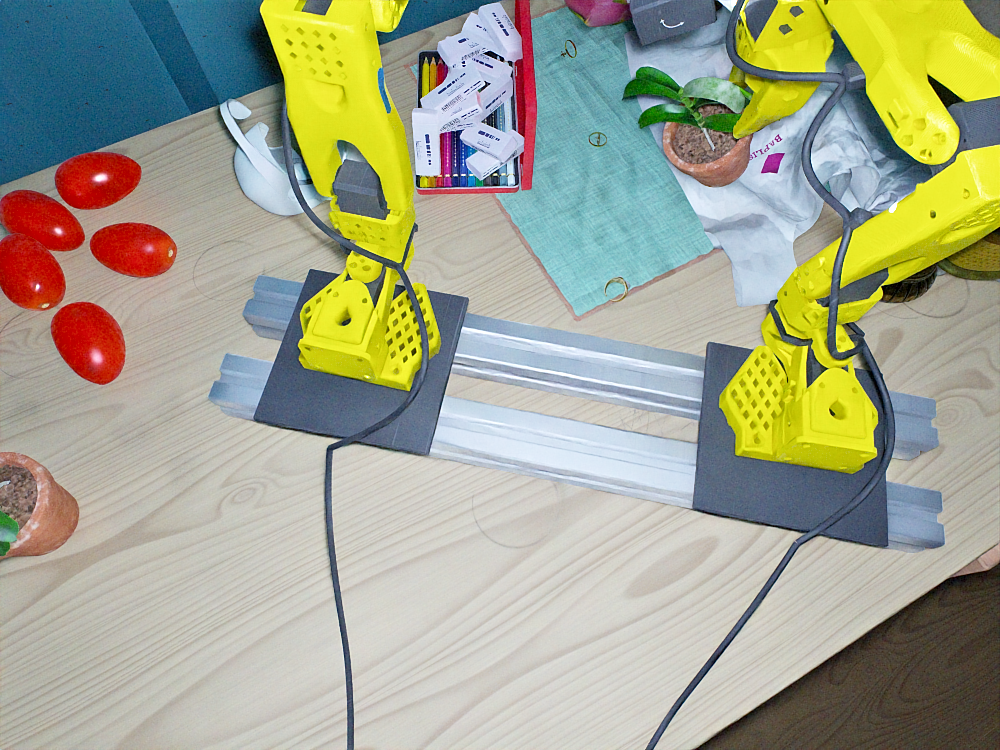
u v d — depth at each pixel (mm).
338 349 438
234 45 712
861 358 569
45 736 448
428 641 475
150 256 563
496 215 627
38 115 676
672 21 395
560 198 634
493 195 635
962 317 586
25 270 546
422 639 475
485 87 679
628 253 610
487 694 461
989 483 525
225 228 619
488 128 618
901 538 472
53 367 559
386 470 525
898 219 327
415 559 498
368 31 322
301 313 510
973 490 523
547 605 485
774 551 502
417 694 461
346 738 449
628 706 459
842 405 426
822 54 412
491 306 587
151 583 489
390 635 476
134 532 504
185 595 486
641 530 508
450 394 552
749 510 468
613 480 486
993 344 575
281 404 498
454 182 629
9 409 544
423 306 513
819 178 574
